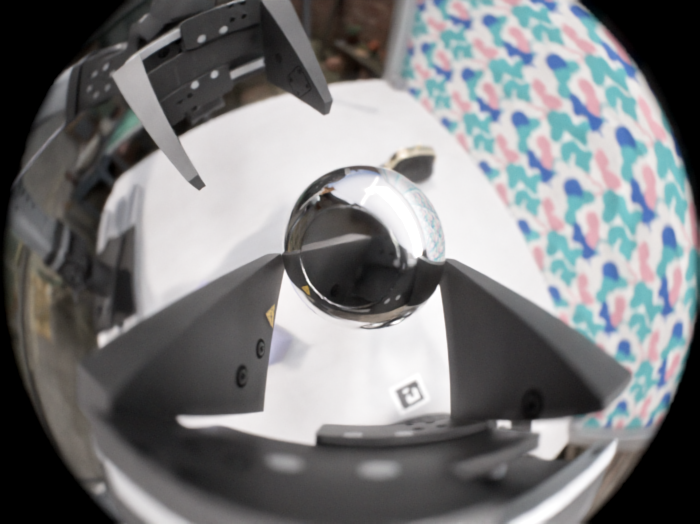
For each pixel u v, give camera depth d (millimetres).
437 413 266
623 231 139
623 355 139
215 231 334
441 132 448
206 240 329
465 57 273
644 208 83
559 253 292
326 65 1968
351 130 424
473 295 71
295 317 302
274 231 340
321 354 289
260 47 94
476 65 265
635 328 118
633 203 105
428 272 80
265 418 253
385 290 84
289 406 262
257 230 339
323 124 427
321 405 266
